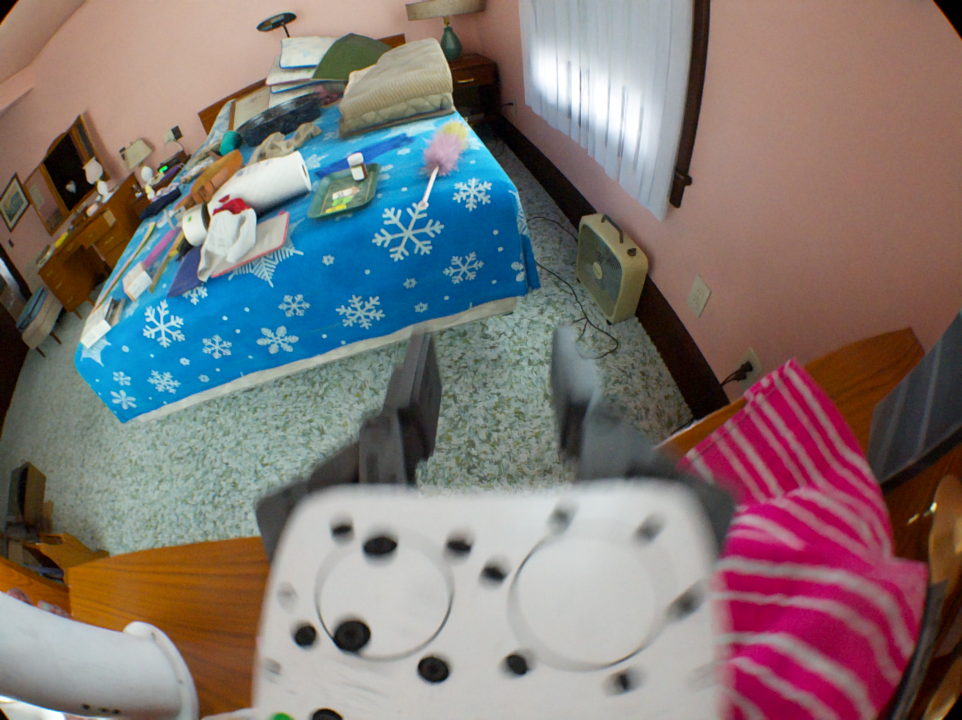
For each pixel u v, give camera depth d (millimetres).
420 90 1028
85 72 819
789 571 133
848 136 300
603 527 73
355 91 1077
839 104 280
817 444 238
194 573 239
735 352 856
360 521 79
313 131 1210
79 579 213
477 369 1306
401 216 801
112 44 816
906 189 222
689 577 61
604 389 1212
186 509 1091
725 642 141
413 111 1061
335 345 1045
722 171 685
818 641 85
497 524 76
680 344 1101
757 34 356
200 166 1291
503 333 1389
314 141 1167
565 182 1601
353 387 1323
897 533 163
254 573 242
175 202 1175
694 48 530
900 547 153
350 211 795
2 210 938
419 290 971
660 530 70
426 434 126
